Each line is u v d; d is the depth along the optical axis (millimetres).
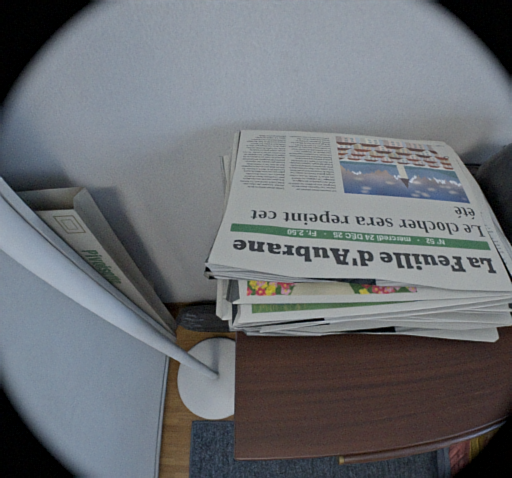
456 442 290
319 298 241
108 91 360
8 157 437
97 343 543
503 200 306
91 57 314
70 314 463
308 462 842
